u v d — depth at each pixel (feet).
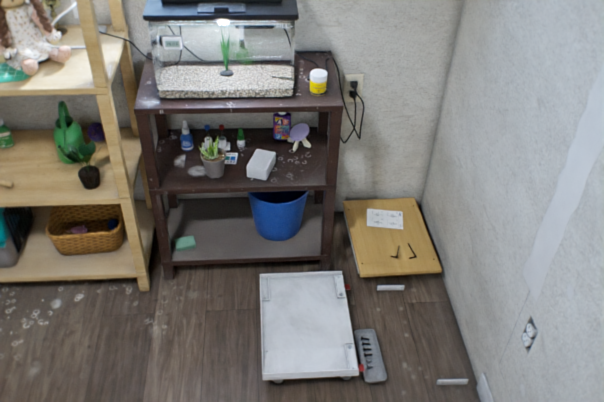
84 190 6.384
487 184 6.002
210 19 5.409
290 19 5.472
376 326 6.958
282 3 5.608
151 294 7.234
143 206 7.922
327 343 6.436
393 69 7.031
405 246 7.461
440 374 6.506
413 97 7.299
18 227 7.556
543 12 4.750
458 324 6.996
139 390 6.273
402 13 6.595
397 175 8.077
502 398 5.767
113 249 7.252
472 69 6.335
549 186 4.740
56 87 5.436
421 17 6.641
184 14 5.376
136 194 7.970
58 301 7.120
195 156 6.933
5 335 6.731
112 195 6.335
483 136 6.075
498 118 5.694
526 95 5.099
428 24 6.701
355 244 7.464
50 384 6.290
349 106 7.314
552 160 4.681
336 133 6.167
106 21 6.416
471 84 6.374
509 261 5.531
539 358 4.977
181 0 5.536
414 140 7.719
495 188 5.806
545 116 4.775
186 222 7.712
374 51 6.864
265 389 6.316
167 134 7.169
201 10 5.419
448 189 7.210
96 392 6.240
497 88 5.701
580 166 4.260
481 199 6.171
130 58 6.540
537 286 4.979
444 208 7.381
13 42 5.634
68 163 6.692
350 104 7.297
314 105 5.934
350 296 7.281
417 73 7.090
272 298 6.876
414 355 6.678
